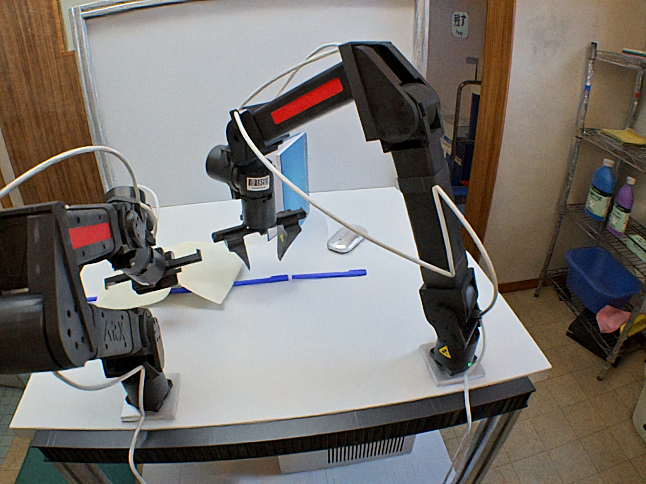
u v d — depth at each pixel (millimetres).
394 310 714
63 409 524
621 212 1361
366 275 803
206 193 1084
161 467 982
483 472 778
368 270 817
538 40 1297
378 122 444
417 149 450
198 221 1006
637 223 1510
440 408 539
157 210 606
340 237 881
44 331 232
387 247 449
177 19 836
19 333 226
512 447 1235
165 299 750
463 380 570
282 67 939
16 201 1342
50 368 240
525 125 1483
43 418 506
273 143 626
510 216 1709
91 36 814
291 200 884
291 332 674
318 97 491
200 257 644
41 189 1297
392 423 525
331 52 428
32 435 500
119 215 461
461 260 510
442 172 470
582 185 1676
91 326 284
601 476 1079
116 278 629
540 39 1296
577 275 1629
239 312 718
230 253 828
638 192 1522
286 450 528
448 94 3436
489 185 1569
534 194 1665
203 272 773
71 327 253
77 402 538
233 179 642
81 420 512
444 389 564
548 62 1348
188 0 816
